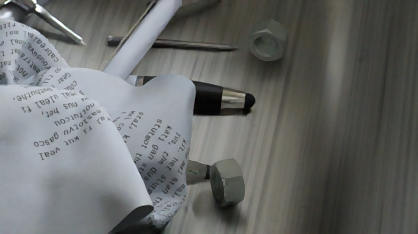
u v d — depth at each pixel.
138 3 0.594
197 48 0.574
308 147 0.525
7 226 0.435
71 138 0.450
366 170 0.430
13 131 0.441
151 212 0.473
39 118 0.448
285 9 0.601
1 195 0.439
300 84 0.561
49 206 0.437
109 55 0.565
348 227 0.447
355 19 0.582
